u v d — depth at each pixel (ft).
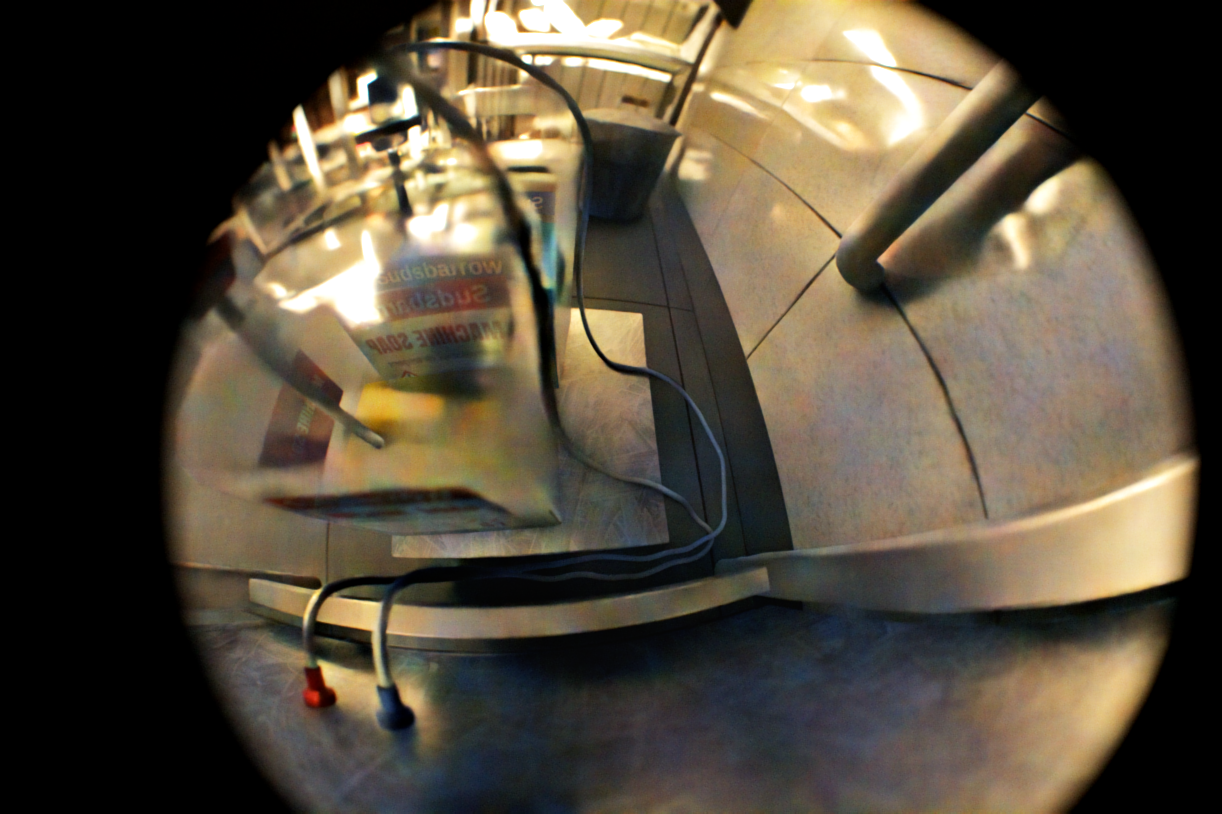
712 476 1.297
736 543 1.227
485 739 0.211
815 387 0.805
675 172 1.830
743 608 1.133
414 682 0.302
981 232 0.224
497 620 0.494
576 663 0.534
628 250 1.709
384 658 0.206
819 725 0.223
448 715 0.239
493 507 0.412
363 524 0.368
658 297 1.606
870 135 0.325
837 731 0.200
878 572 0.426
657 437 1.269
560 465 0.883
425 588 0.721
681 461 1.272
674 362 1.456
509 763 0.177
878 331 0.560
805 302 0.788
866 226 0.376
